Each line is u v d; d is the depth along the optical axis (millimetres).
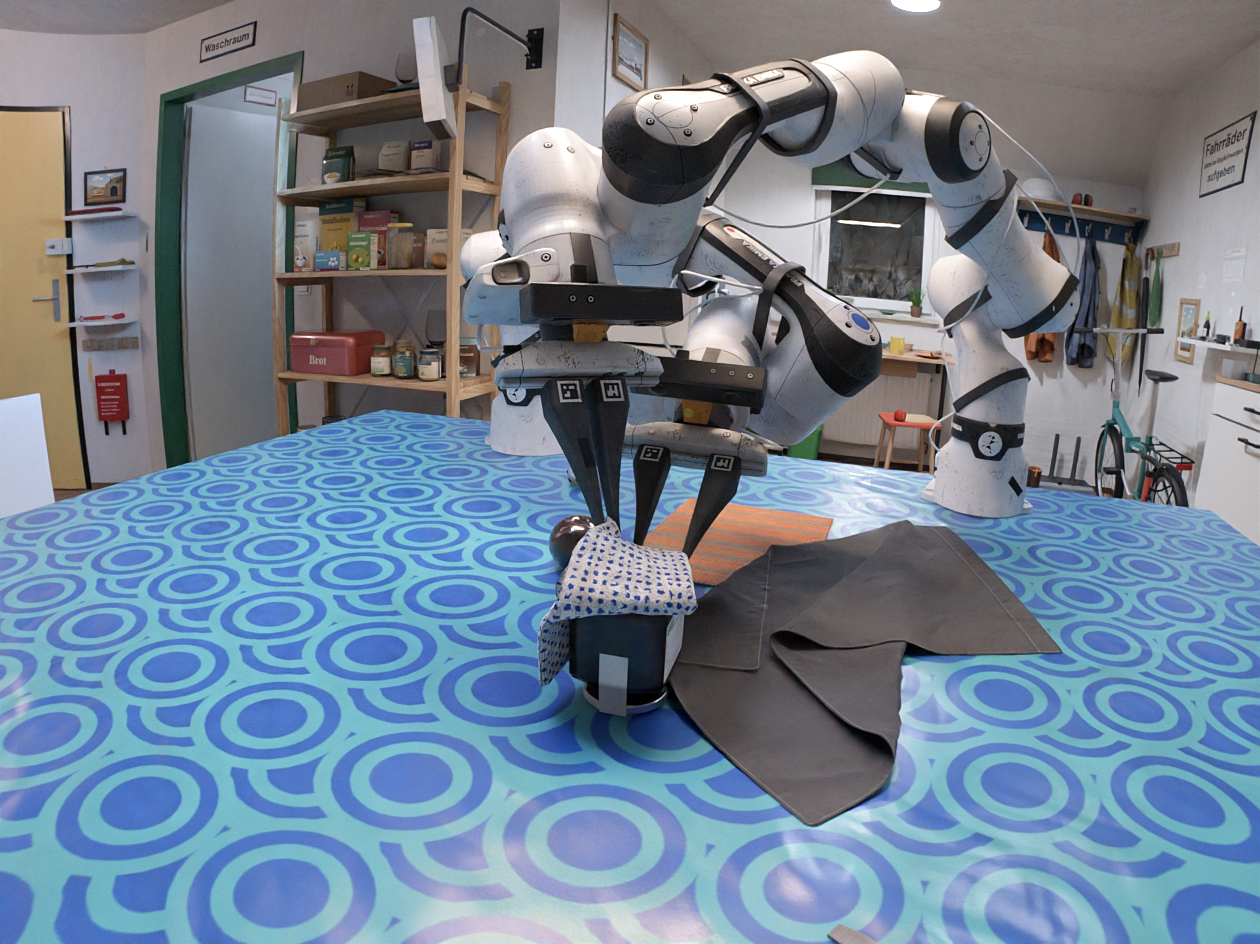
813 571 807
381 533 883
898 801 427
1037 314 924
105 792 369
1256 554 847
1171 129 3101
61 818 340
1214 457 2172
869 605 712
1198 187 2799
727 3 2935
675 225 619
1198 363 2808
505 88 2271
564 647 542
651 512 644
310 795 410
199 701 491
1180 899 310
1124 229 3677
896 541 856
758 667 596
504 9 2242
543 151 619
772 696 558
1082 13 2335
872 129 717
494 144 2368
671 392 673
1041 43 2748
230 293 3545
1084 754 452
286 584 717
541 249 586
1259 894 314
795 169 4359
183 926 287
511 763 468
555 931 325
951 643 640
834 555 861
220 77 2726
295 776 426
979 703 539
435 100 1731
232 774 415
